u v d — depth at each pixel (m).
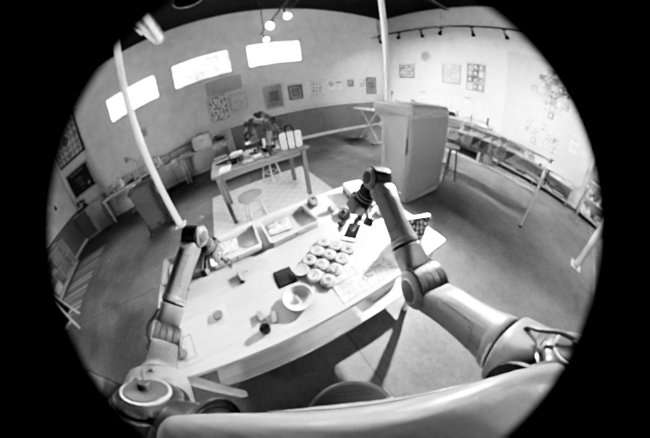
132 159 3.341
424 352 1.130
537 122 2.184
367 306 1.216
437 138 2.154
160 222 2.642
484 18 1.712
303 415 0.073
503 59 2.094
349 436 0.057
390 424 0.059
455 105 4.007
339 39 4.161
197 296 0.784
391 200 0.463
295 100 4.851
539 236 1.696
